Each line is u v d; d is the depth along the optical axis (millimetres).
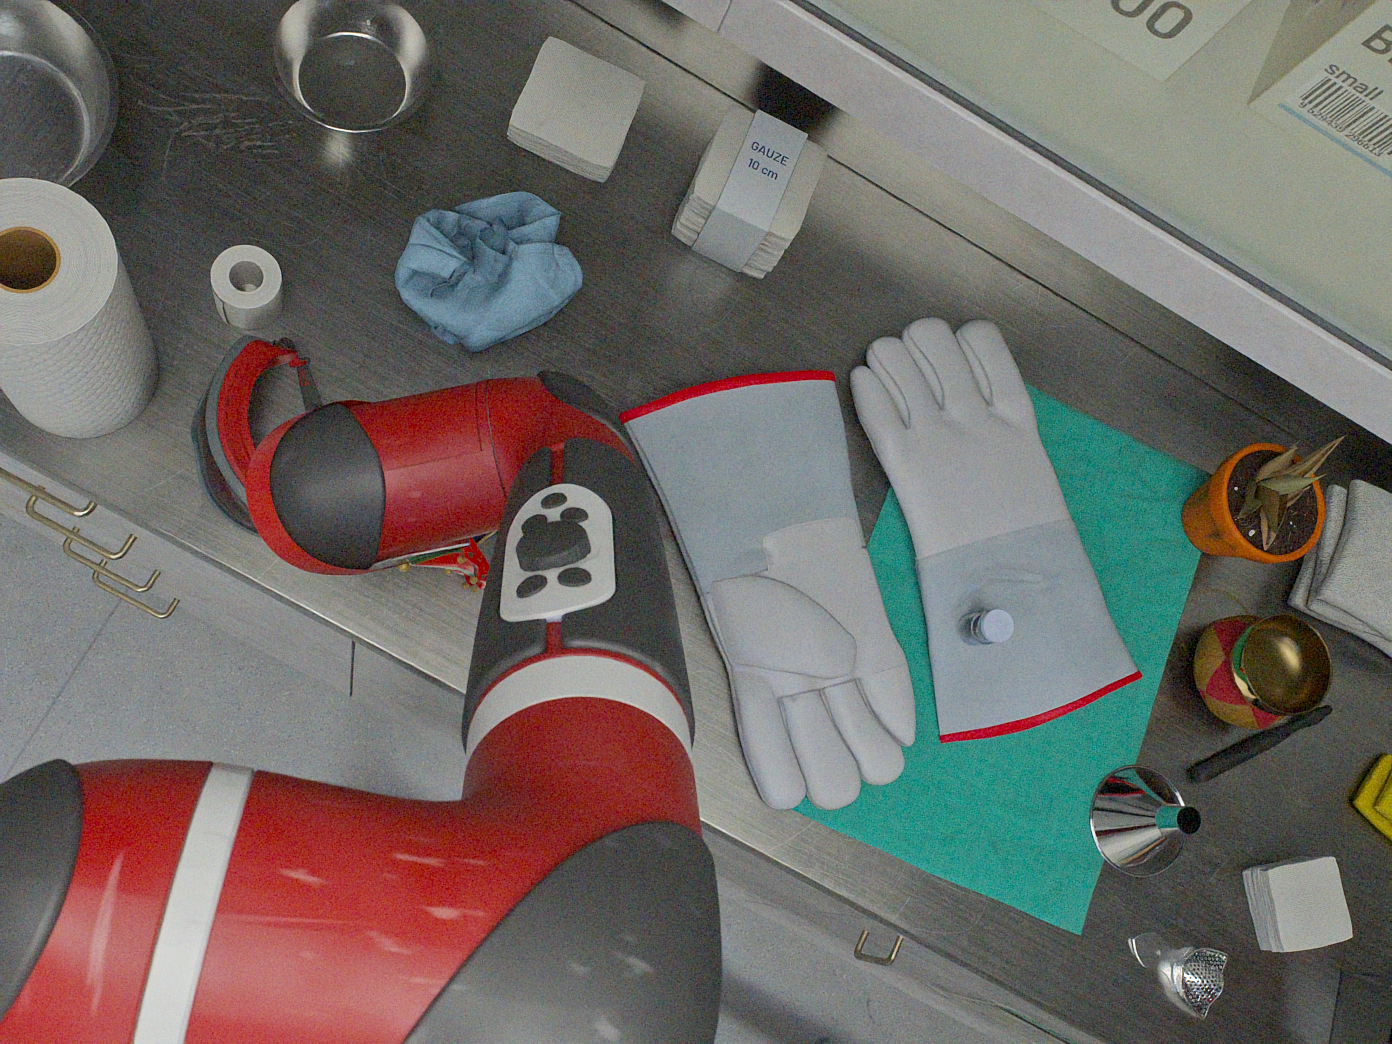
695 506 1179
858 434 1271
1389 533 1300
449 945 389
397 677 1461
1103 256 756
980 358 1278
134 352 1029
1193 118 646
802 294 1287
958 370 1265
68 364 952
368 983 380
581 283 1191
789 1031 2052
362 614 1132
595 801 455
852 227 1314
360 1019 379
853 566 1204
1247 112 628
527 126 1219
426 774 2006
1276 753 1304
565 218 1247
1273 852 1282
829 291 1294
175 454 1123
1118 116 667
